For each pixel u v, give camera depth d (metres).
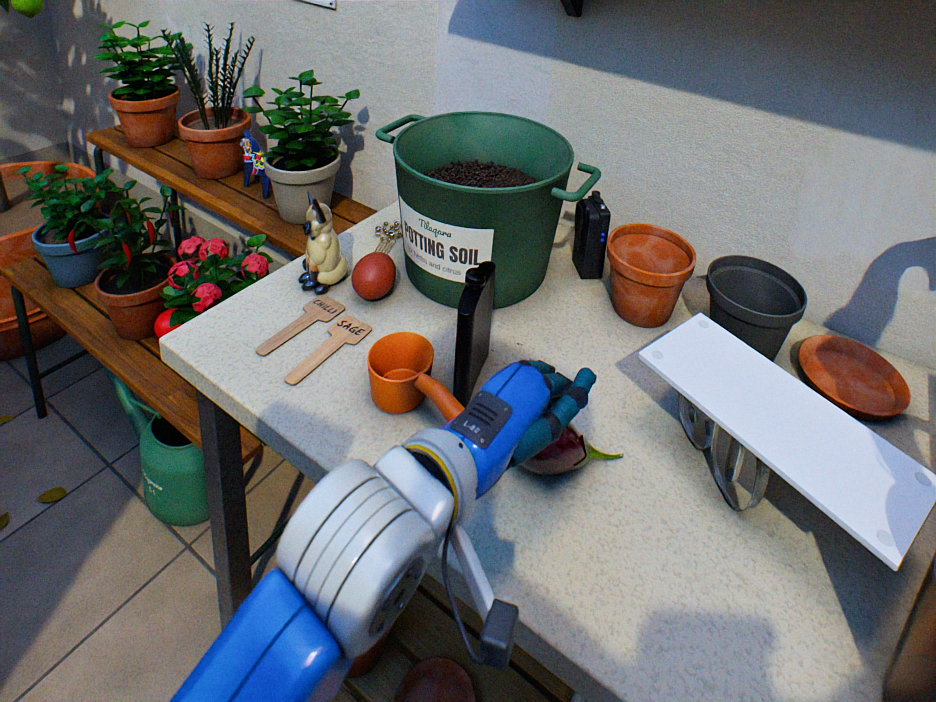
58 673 1.071
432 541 0.355
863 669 0.468
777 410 0.558
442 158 0.957
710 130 0.888
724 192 0.898
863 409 0.686
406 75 1.185
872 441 0.535
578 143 1.012
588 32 0.957
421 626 1.000
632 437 0.649
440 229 0.771
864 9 0.750
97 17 1.791
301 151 1.150
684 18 0.871
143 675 1.078
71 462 1.437
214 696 0.299
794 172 0.838
